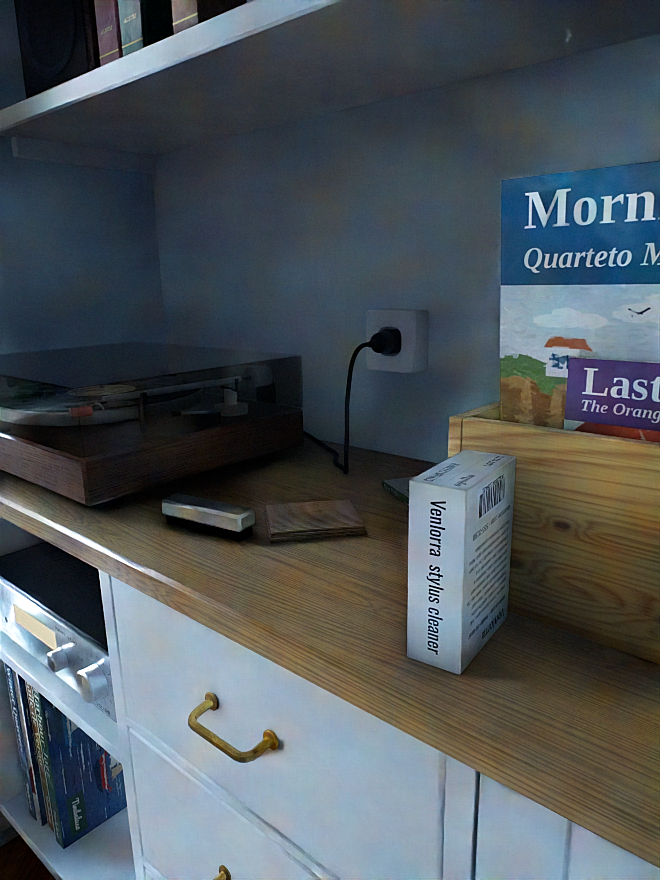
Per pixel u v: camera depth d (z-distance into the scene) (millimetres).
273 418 909
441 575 420
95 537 676
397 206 879
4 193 1033
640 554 429
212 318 1189
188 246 1192
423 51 672
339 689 450
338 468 900
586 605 462
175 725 663
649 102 657
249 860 619
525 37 638
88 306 1167
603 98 685
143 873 798
